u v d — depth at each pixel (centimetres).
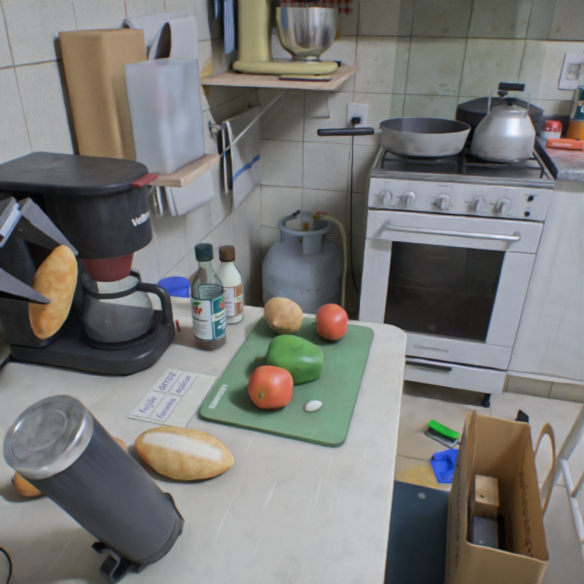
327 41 170.1
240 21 172.8
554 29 186.5
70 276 71.9
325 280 210.6
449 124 175.9
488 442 94.0
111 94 101.6
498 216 159.7
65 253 71.4
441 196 159.5
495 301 172.2
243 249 226.3
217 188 188.9
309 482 68.1
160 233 150.7
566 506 158.5
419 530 97.1
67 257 71.5
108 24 115.8
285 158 230.8
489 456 95.3
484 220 161.1
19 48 91.9
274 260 214.3
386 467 70.4
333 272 212.5
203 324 90.8
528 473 85.8
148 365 88.0
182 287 149.6
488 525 88.0
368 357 92.5
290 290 211.6
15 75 92.0
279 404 76.7
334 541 60.7
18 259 80.0
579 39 186.0
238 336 98.0
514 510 92.0
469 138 188.7
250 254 237.1
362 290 181.7
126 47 104.1
